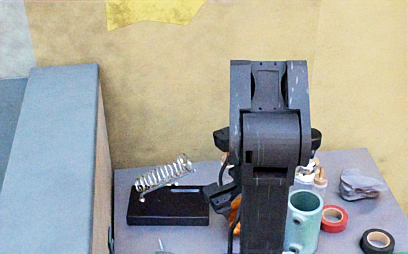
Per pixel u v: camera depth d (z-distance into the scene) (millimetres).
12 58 1026
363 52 1114
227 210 970
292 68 627
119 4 992
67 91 970
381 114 1209
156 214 1041
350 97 1173
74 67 1035
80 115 912
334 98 1169
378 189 1078
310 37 1080
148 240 1019
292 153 596
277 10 1038
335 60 1117
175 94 1114
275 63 642
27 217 728
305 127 598
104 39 1027
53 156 828
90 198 758
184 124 1158
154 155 1194
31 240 696
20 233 706
